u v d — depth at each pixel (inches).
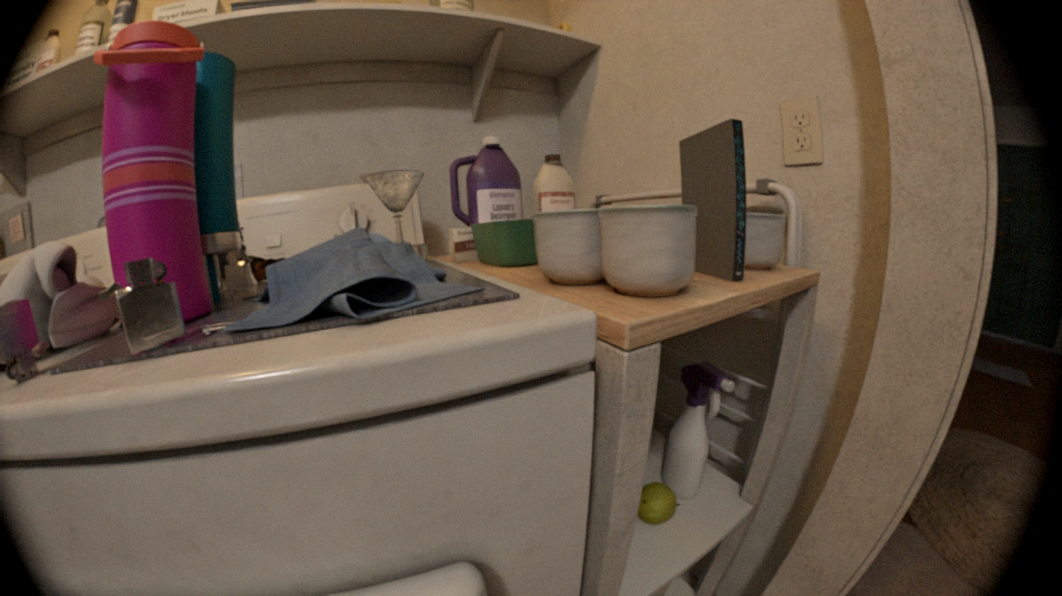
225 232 9.64
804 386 17.65
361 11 19.96
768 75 15.84
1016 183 37.09
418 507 5.89
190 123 6.56
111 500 2.98
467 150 36.14
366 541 5.52
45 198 14.16
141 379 3.56
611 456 8.76
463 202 37.27
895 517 9.18
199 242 7.66
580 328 6.48
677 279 9.19
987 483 17.26
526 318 6.29
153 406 3.33
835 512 12.58
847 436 12.51
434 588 5.54
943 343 7.88
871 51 9.38
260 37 19.02
